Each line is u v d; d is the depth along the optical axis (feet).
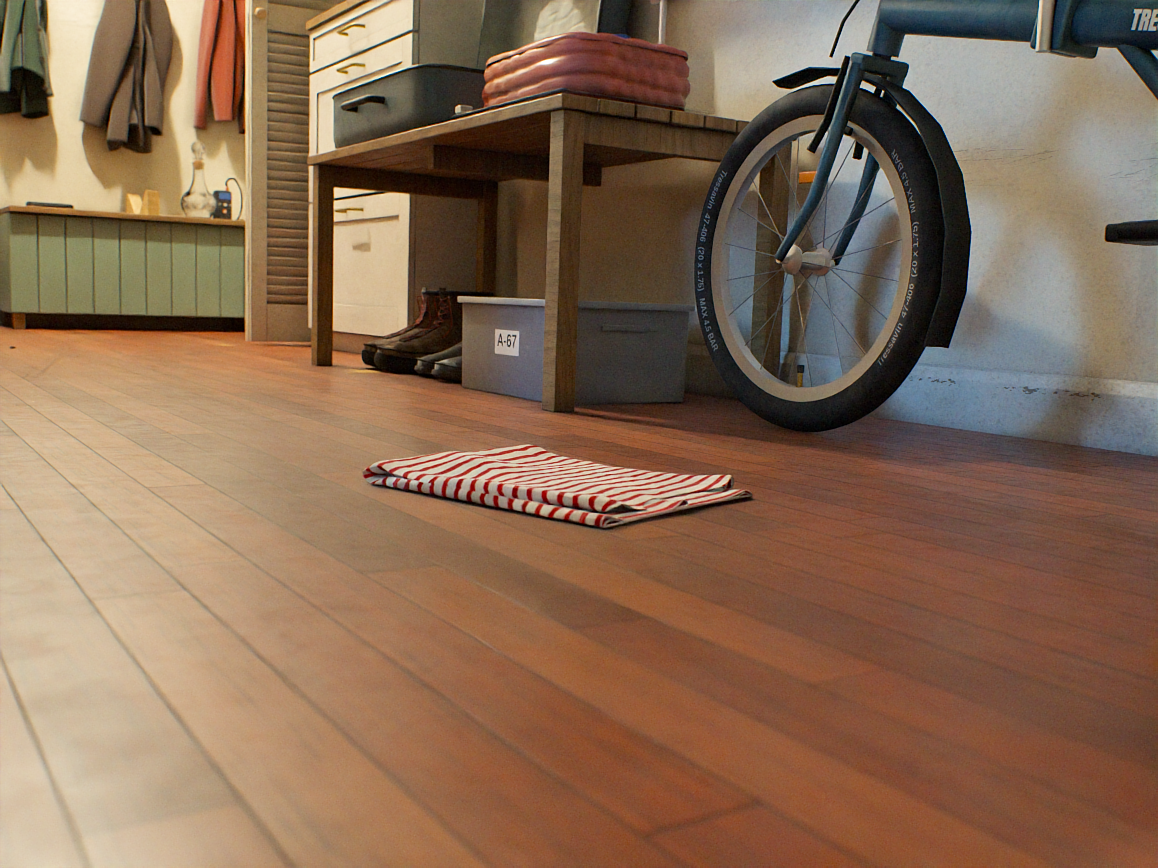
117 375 7.389
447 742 1.529
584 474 3.664
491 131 6.741
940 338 4.839
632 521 3.112
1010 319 5.689
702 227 5.977
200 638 1.941
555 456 4.030
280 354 10.413
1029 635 2.142
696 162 7.721
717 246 5.944
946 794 1.421
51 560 2.445
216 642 1.923
